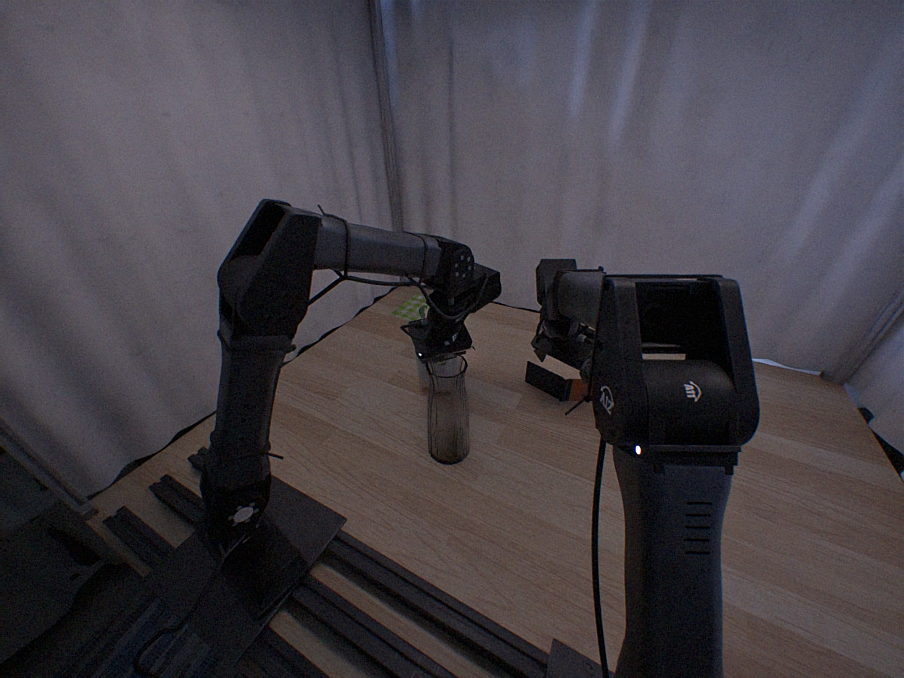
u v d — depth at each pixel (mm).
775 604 449
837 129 631
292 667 387
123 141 530
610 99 753
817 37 584
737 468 616
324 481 609
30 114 440
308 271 338
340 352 928
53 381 526
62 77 456
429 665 383
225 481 384
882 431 665
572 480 602
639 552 239
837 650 410
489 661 408
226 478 384
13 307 472
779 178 693
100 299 549
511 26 767
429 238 455
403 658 393
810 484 588
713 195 755
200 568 463
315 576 485
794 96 628
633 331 235
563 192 883
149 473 627
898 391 646
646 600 232
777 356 858
